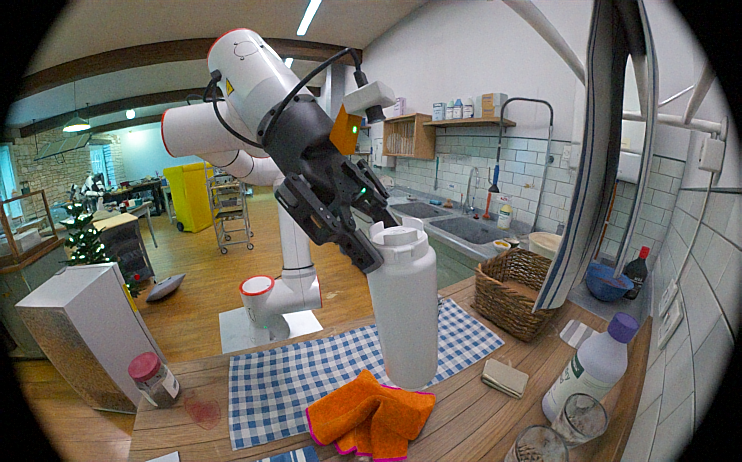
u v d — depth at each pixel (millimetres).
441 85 1738
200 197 3704
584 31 675
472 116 1394
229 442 269
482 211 1631
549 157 1050
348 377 432
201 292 2033
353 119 188
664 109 481
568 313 579
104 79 1805
